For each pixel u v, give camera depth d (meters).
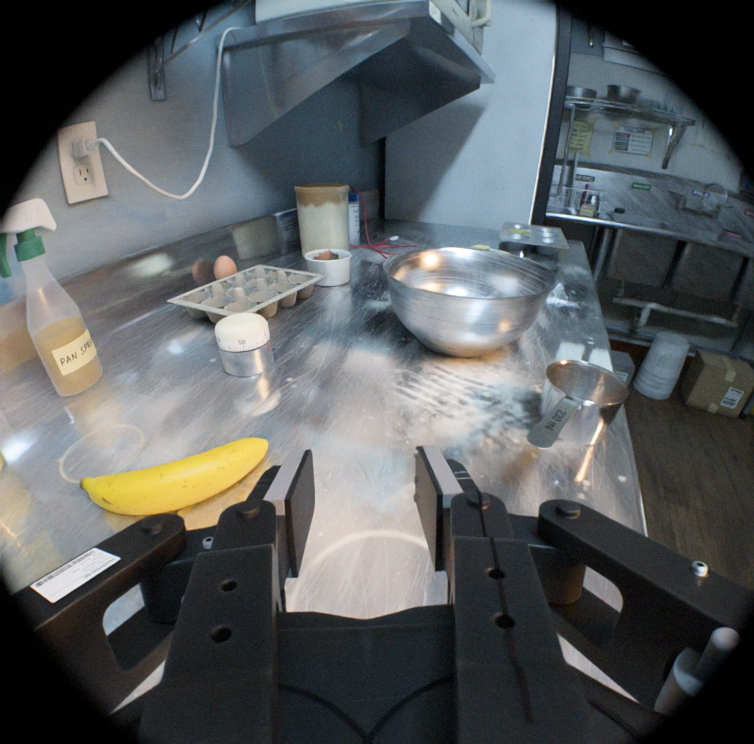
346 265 0.707
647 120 1.726
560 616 0.072
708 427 1.807
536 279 0.502
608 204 2.003
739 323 2.047
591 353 0.508
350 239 0.981
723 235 1.754
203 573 0.051
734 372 1.761
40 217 0.328
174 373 0.447
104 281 0.517
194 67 0.577
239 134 0.706
